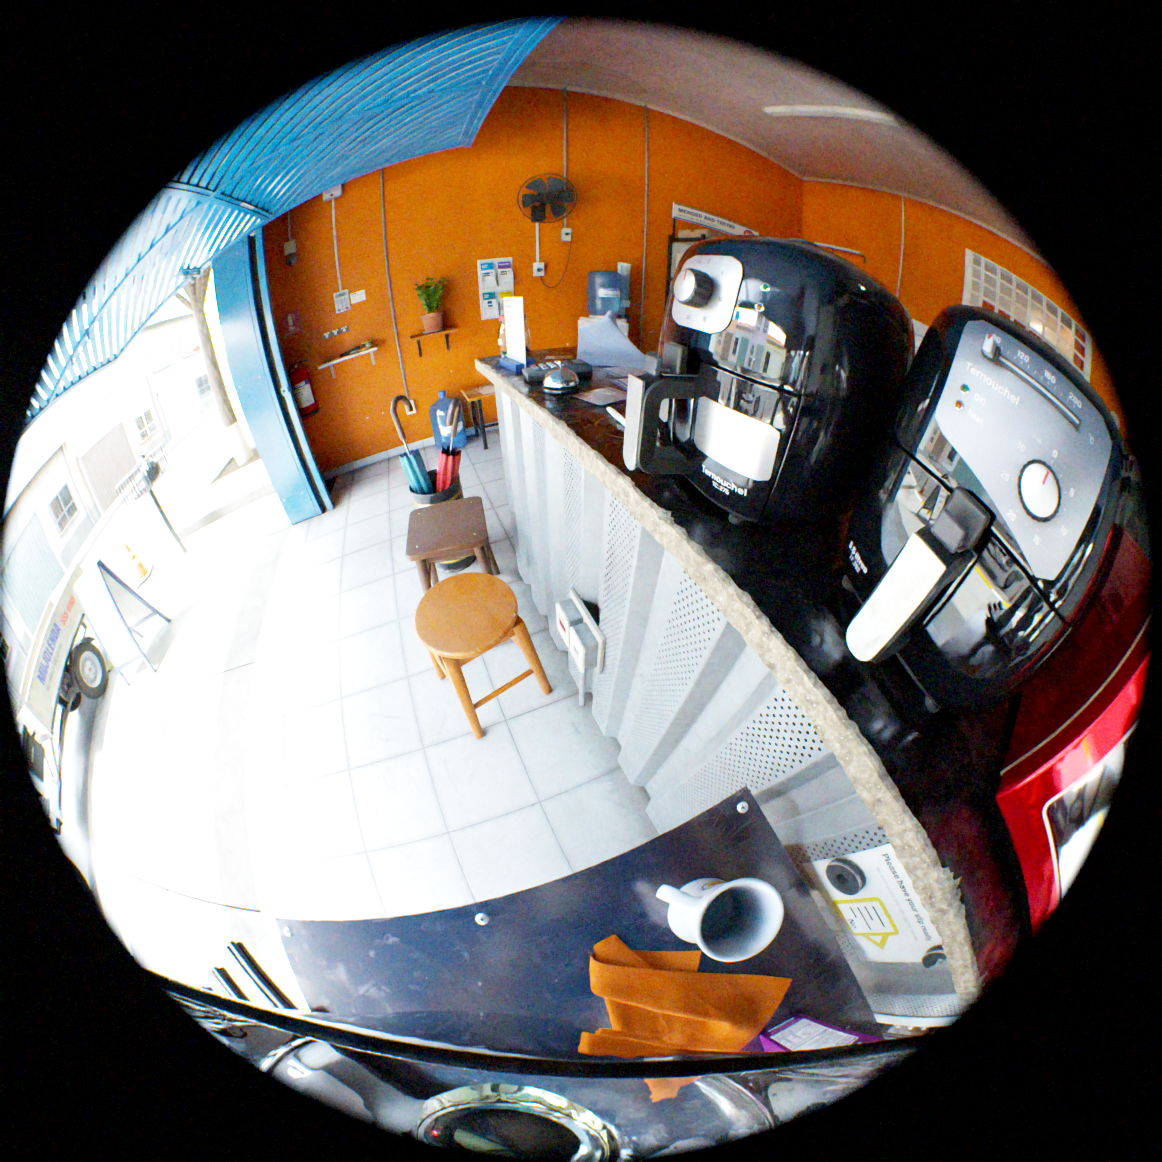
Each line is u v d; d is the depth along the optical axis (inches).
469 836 36.76
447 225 60.31
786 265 6.89
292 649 54.47
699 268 9.74
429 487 58.19
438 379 95.59
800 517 13.52
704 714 22.82
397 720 47.22
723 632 16.52
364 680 51.41
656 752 30.35
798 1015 5.35
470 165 46.15
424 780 41.44
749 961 8.94
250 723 43.08
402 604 62.56
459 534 48.07
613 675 34.11
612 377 31.88
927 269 45.38
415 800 39.37
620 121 40.39
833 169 38.45
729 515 15.27
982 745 6.71
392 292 69.40
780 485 12.10
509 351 35.80
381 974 8.06
